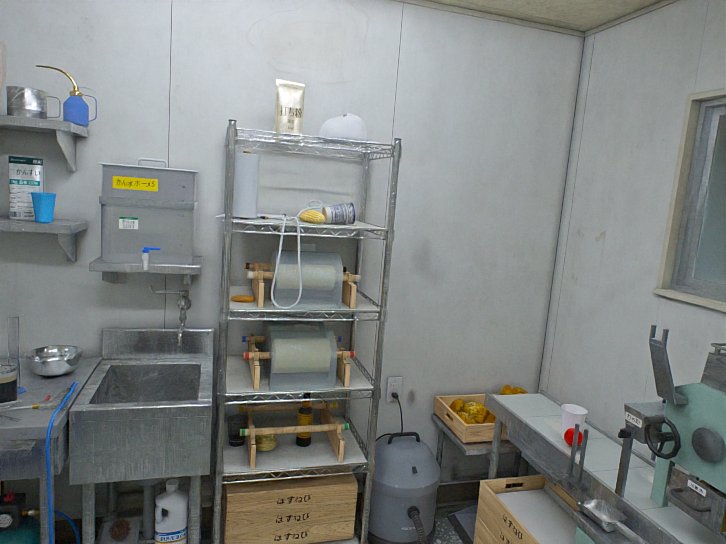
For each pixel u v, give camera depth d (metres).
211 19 1.962
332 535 2.031
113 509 2.081
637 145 2.083
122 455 1.632
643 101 2.062
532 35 2.336
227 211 1.680
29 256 1.919
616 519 1.453
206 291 2.118
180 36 1.942
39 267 1.934
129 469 1.645
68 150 1.803
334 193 2.200
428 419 2.506
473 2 2.149
